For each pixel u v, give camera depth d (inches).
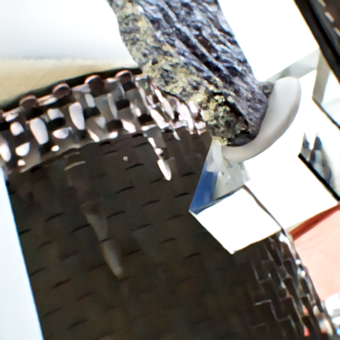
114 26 7.56
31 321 4.68
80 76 7.97
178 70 6.15
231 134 6.43
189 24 6.52
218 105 6.34
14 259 4.39
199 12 6.69
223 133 6.43
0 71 7.38
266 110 6.75
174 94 6.20
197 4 6.74
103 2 7.18
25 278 4.69
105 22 7.45
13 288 4.23
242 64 6.83
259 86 6.85
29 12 6.90
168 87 6.12
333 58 5.78
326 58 5.77
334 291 21.29
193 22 6.55
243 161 6.63
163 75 6.06
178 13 6.46
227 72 6.58
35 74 7.64
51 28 7.21
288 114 6.53
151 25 6.11
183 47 6.32
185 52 6.30
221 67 6.53
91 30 7.47
